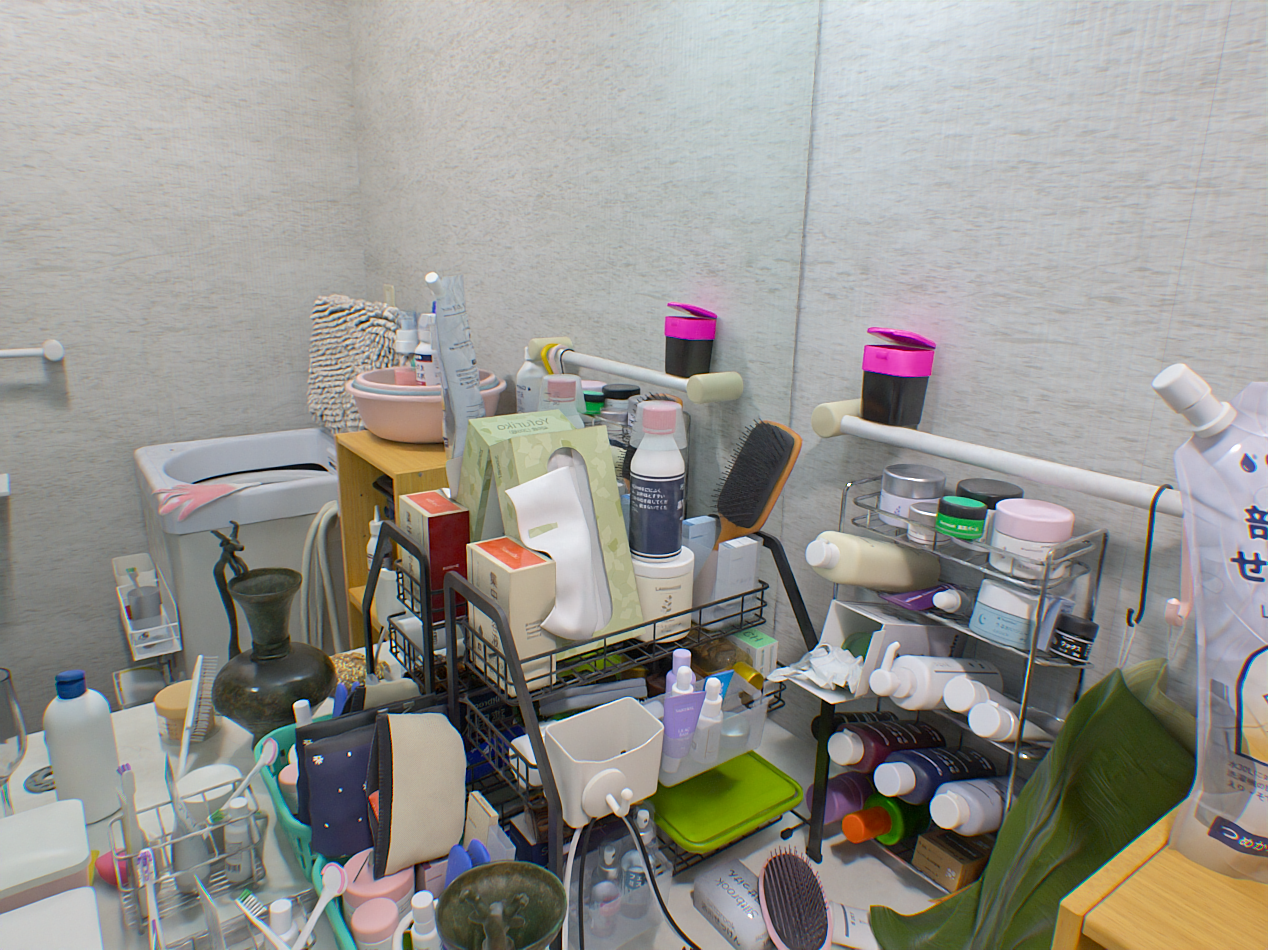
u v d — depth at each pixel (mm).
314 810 847
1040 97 830
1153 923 534
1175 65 733
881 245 1006
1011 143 860
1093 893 557
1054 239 839
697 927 900
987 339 912
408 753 849
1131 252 783
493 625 827
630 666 883
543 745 748
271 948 774
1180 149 739
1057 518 783
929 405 983
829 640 921
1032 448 888
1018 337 884
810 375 1126
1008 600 811
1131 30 757
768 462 979
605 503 907
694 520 1020
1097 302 814
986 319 910
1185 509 534
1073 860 809
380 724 855
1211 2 706
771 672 985
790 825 1060
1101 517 840
